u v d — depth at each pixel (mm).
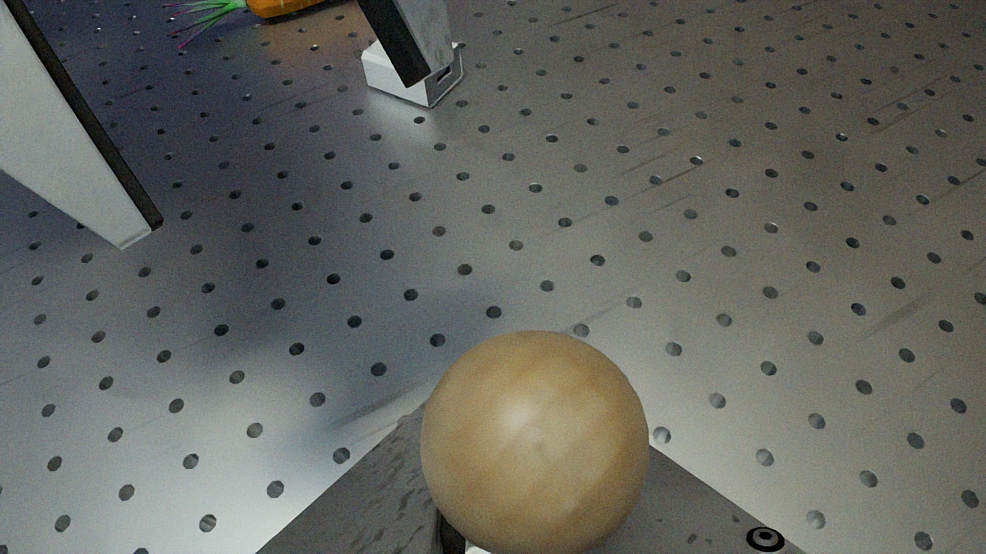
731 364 221
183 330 243
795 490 192
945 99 305
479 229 266
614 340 230
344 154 301
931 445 197
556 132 302
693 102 311
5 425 220
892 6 362
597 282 246
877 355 219
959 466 191
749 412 209
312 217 276
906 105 304
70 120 66
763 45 340
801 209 264
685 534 58
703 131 297
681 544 57
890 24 350
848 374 215
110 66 367
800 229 257
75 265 267
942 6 361
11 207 294
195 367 232
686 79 323
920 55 331
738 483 194
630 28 355
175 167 304
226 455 210
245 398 223
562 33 355
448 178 286
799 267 245
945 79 316
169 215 283
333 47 360
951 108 301
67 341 242
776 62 329
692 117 304
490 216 271
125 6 415
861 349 221
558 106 314
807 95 311
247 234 272
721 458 200
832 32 346
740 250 252
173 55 369
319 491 201
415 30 90
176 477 205
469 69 338
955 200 262
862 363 217
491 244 261
